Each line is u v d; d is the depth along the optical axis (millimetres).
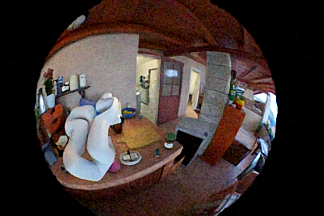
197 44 1069
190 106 4530
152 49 1573
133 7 194
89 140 176
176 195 628
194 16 252
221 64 758
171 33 821
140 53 1459
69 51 257
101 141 200
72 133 168
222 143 908
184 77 2626
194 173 995
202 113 1290
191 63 2619
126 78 917
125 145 508
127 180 298
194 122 1172
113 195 372
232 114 753
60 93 333
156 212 332
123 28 479
